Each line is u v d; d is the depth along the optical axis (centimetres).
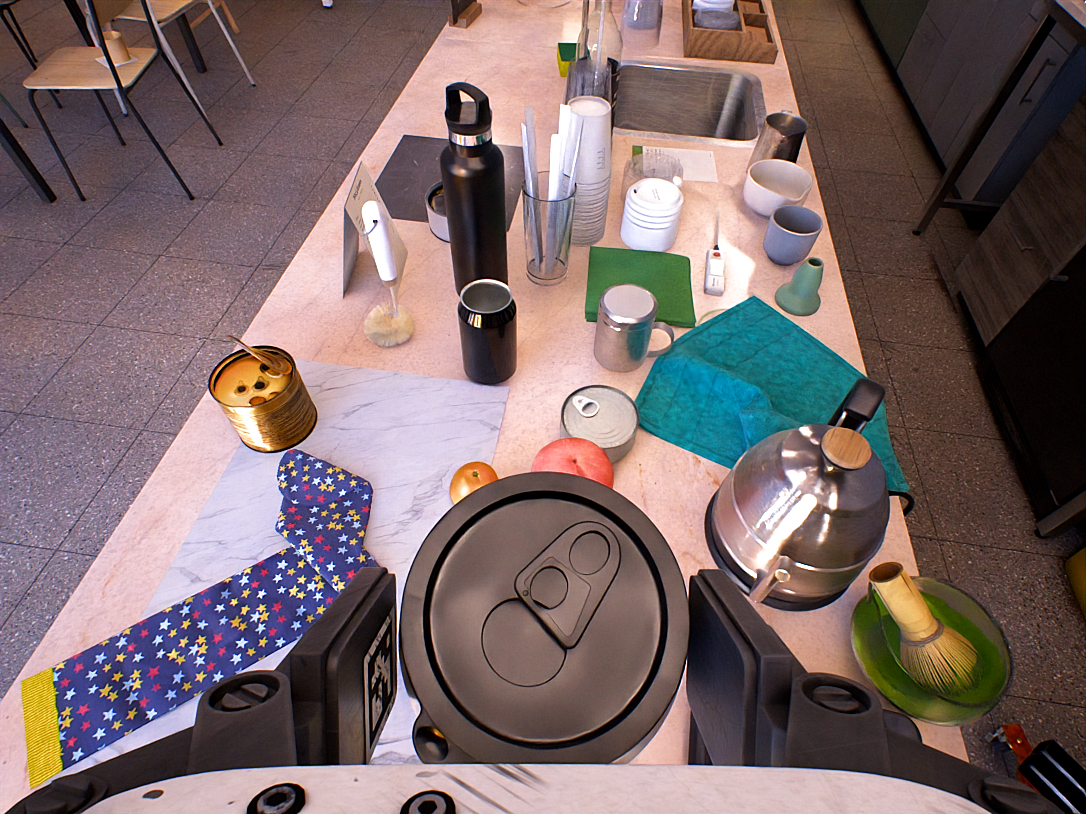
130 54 245.8
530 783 6.0
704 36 130.1
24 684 50.0
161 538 58.5
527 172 71.2
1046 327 176.8
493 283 66.6
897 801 5.9
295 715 9.1
